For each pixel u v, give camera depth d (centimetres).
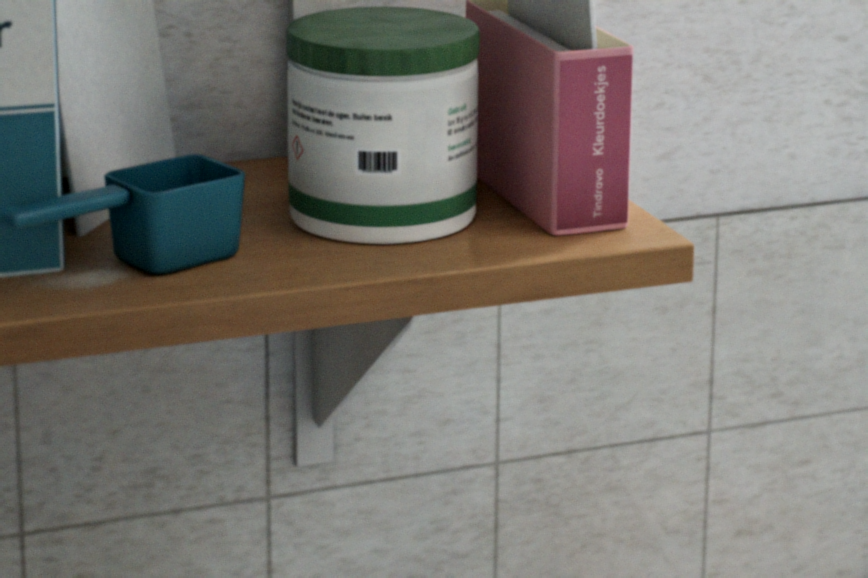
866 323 147.4
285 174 125.6
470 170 115.8
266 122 129.7
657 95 138.6
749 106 141.2
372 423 136.0
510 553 141.7
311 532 136.3
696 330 142.8
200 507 133.2
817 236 144.4
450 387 137.3
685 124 139.8
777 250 143.6
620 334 140.8
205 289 107.0
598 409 141.5
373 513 137.5
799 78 142.0
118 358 129.0
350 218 113.3
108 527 131.3
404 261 111.3
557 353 139.5
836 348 147.0
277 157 128.9
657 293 141.1
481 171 124.4
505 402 139.0
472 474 139.4
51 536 130.2
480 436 138.9
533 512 141.6
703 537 146.8
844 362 147.5
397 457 137.2
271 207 119.7
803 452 148.1
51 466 129.1
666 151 139.8
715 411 144.8
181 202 108.1
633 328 141.1
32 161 107.2
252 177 125.0
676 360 142.8
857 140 144.7
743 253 142.7
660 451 144.0
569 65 113.1
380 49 111.0
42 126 107.0
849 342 147.3
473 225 117.0
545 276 111.8
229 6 127.3
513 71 118.6
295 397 133.4
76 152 114.2
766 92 141.4
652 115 138.8
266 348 132.3
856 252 145.8
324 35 113.8
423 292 109.6
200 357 130.9
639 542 145.1
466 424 138.4
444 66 112.3
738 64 140.2
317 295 107.6
